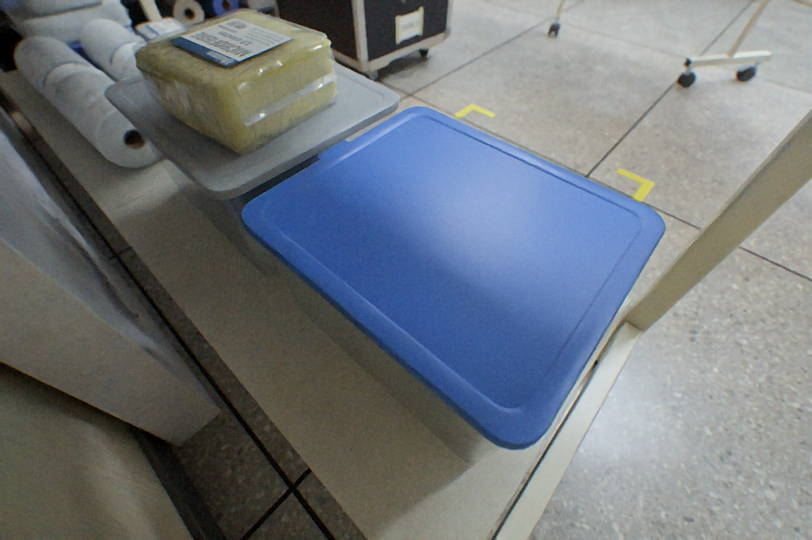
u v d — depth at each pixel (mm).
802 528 529
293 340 527
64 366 375
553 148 1112
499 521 532
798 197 978
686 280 466
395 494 410
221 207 678
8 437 306
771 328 731
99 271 586
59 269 370
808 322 740
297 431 450
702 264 441
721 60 1295
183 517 472
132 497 407
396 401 473
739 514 539
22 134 1146
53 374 371
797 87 1363
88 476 364
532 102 1284
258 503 544
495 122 1202
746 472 573
